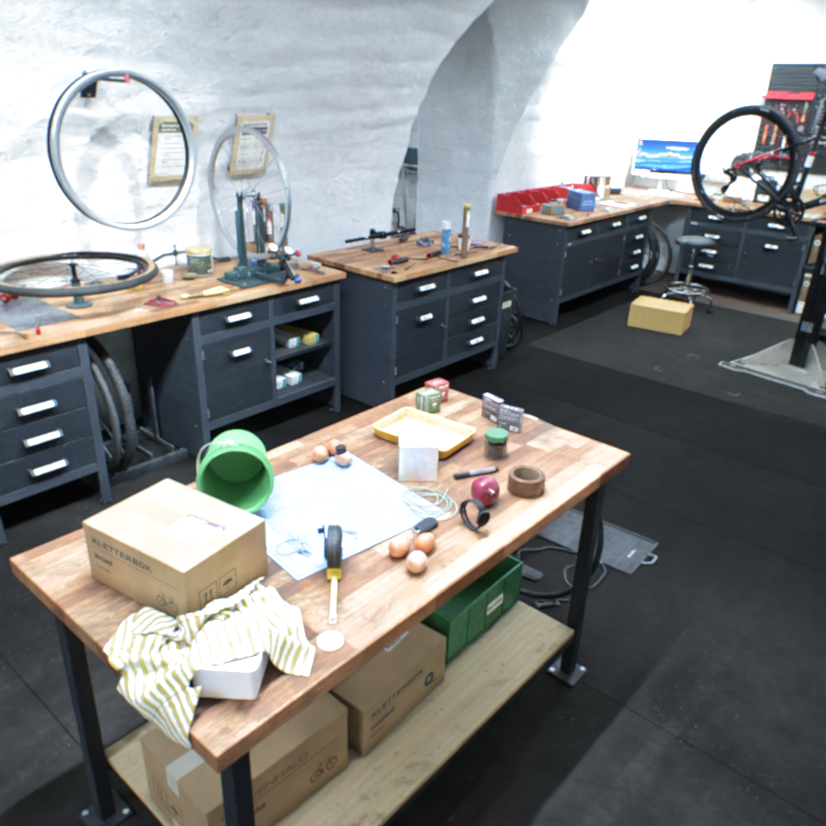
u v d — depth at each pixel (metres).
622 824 2.007
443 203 6.371
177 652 1.335
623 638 2.674
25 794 2.030
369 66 4.260
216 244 4.210
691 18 6.277
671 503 3.548
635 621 2.761
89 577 1.561
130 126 3.457
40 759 2.131
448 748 1.959
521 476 1.981
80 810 1.991
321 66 3.991
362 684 1.940
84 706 1.787
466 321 4.652
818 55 6.481
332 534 1.559
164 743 1.704
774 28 6.638
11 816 1.971
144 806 2.007
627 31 5.792
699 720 2.344
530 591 2.640
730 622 2.776
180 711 1.229
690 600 2.885
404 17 4.126
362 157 4.732
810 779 2.163
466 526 1.782
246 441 1.799
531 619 2.436
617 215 6.315
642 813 2.040
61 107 2.835
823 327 6.266
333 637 1.415
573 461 2.112
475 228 6.224
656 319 5.963
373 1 3.863
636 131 7.363
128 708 2.307
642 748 2.237
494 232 6.275
